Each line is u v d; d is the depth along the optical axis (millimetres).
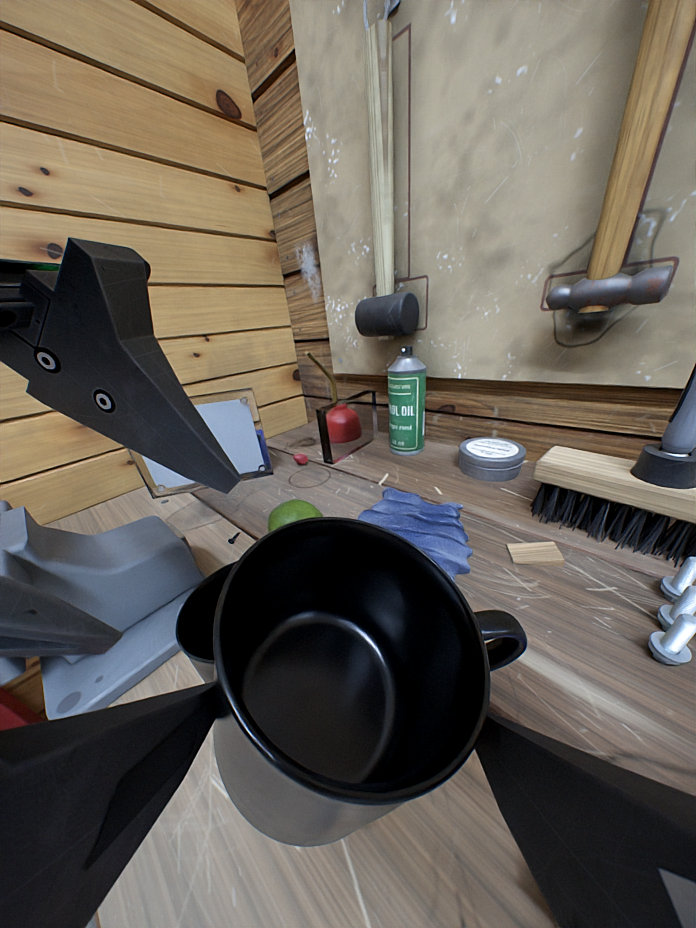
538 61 299
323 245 553
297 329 718
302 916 128
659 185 283
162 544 258
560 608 246
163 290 519
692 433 240
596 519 302
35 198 390
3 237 379
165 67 449
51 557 207
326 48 416
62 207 409
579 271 343
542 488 335
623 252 290
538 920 123
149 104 446
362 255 510
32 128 378
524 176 340
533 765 62
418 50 355
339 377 692
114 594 234
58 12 367
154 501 478
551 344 389
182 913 132
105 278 84
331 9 394
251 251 612
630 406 376
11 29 348
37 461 456
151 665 226
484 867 135
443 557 282
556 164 320
